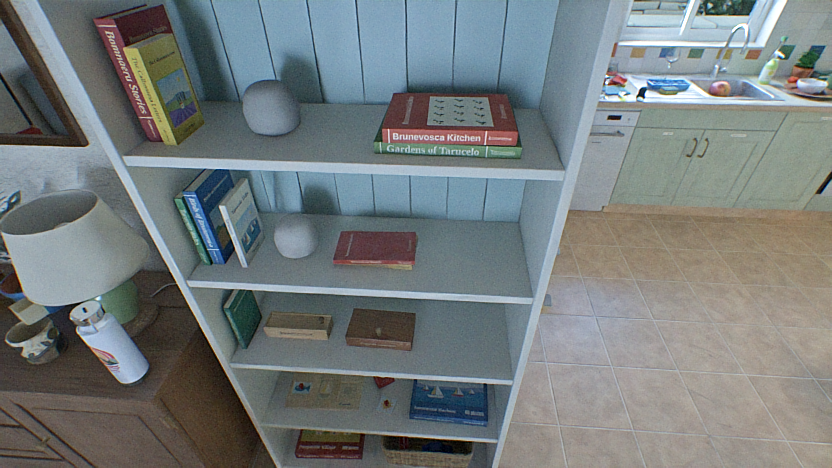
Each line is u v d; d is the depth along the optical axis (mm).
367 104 964
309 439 1664
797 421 1857
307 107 949
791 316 2342
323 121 885
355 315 1264
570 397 1951
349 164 737
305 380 1523
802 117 2550
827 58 2839
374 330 1218
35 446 1318
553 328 2277
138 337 1179
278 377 1547
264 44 895
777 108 2488
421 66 901
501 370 1160
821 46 2795
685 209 3100
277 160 745
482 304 1357
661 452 1751
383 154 762
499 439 1345
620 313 2362
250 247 1011
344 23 857
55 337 1105
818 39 2770
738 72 2937
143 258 1101
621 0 542
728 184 2879
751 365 2088
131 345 1017
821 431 1821
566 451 1755
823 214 3043
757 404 1922
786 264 2690
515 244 1071
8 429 1233
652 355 2136
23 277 958
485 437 1367
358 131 843
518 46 861
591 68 605
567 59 734
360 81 931
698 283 2553
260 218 1164
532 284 941
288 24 866
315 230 1018
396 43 875
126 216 1268
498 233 1108
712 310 2379
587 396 1955
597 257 2748
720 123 2610
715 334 2243
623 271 2640
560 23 793
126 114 768
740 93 2864
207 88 967
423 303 1361
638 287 2529
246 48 903
